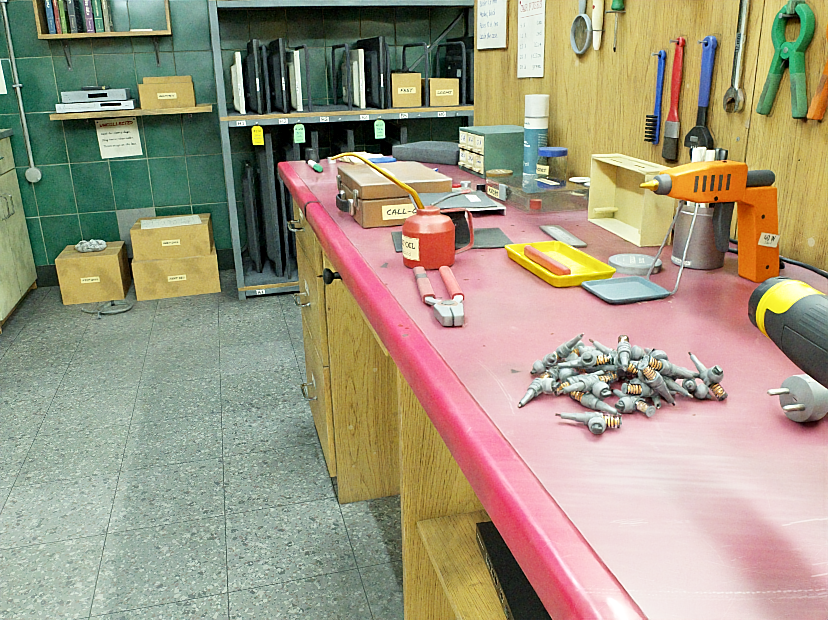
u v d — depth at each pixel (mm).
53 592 1552
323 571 1613
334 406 1757
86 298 3498
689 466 475
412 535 1052
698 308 772
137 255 3484
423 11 3825
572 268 918
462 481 1043
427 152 1892
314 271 1669
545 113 1533
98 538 1736
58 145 3571
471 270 929
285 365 2726
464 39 3577
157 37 3522
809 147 901
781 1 915
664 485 455
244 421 2304
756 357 643
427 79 3414
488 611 868
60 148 3579
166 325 3174
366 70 3452
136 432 2246
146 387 2562
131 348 2922
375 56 3318
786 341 407
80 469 2041
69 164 3617
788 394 530
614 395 578
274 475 1998
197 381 2603
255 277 3615
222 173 3835
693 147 1109
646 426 528
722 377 558
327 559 1652
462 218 1043
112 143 3634
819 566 376
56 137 3556
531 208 1279
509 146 1615
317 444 2157
